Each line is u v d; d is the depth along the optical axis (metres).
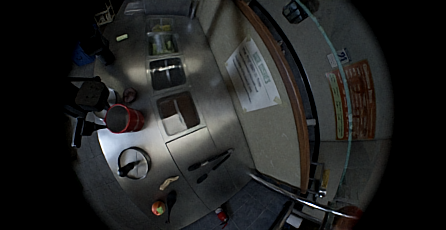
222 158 0.344
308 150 0.194
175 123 0.302
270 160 0.325
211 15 0.286
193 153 0.288
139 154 0.181
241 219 0.707
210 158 0.318
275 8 1.058
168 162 0.236
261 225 0.547
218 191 0.304
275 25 1.309
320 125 1.353
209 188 0.289
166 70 0.312
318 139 1.432
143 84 0.224
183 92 0.307
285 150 0.250
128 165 0.134
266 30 0.170
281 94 0.211
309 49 1.057
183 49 0.318
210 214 0.875
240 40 0.243
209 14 0.292
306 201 0.148
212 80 0.376
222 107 0.383
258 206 0.832
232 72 0.341
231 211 0.873
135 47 0.199
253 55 0.231
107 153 0.123
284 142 0.247
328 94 1.073
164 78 0.305
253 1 1.262
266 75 0.226
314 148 1.330
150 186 0.181
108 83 0.144
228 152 0.336
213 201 0.282
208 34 0.370
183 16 0.328
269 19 1.318
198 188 0.267
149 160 0.197
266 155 0.338
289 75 0.171
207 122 0.337
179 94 0.306
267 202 0.841
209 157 0.317
